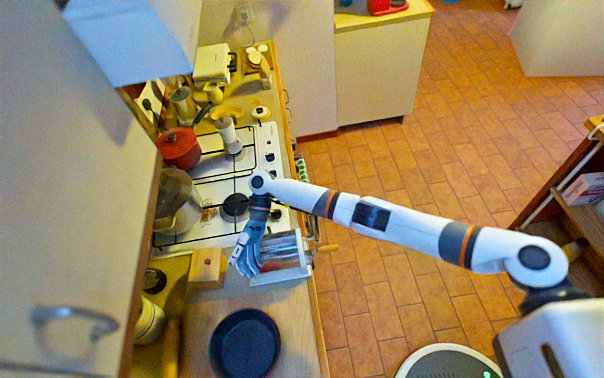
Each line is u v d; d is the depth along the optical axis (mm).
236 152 1322
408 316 1763
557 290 530
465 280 1840
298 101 2277
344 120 2483
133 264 531
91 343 409
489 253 603
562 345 460
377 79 2218
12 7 384
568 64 2634
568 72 2688
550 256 550
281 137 1412
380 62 2113
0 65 352
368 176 2339
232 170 1324
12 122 353
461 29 3287
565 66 2650
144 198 606
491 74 2837
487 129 2474
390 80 2240
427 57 3077
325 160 2470
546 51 2571
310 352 890
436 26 3368
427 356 1420
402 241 724
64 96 440
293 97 2243
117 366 450
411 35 1988
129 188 560
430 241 677
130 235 537
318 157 2495
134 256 538
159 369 925
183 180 1097
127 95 1273
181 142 1260
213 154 1389
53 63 431
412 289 1844
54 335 358
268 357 890
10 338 311
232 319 936
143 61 541
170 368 886
